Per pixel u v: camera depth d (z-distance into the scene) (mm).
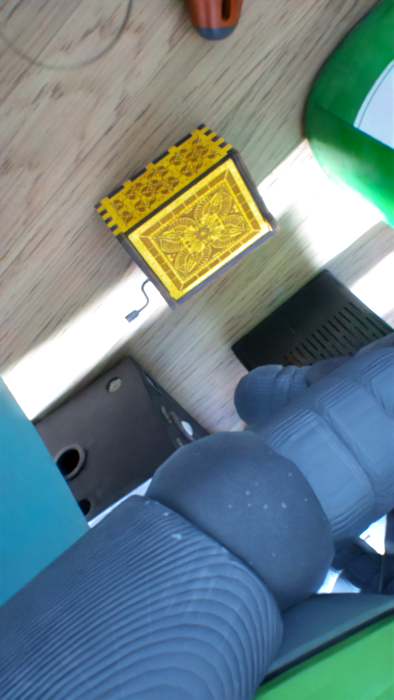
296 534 67
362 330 357
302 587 67
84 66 271
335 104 298
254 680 59
